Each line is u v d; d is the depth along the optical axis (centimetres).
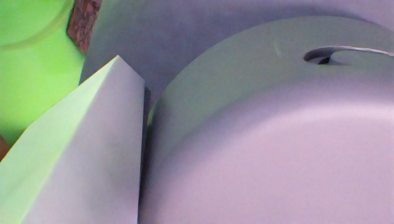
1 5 39.5
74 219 8.8
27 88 41.9
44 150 10.2
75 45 42.0
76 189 9.2
